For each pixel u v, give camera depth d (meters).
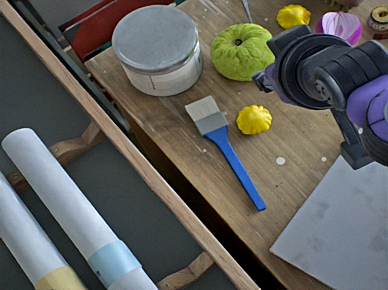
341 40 0.452
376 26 0.918
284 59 0.463
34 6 1.475
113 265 0.733
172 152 0.875
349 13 0.892
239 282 0.713
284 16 0.931
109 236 0.761
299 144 0.858
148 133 0.893
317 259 0.769
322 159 0.844
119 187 0.860
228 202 0.831
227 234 1.087
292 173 0.839
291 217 0.812
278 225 0.809
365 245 0.770
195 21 0.974
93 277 0.806
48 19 1.526
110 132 0.822
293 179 0.835
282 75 0.459
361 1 0.917
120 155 0.882
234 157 0.850
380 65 0.370
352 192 0.803
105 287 0.798
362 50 0.377
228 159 0.850
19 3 1.598
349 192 0.804
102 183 0.865
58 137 0.907
